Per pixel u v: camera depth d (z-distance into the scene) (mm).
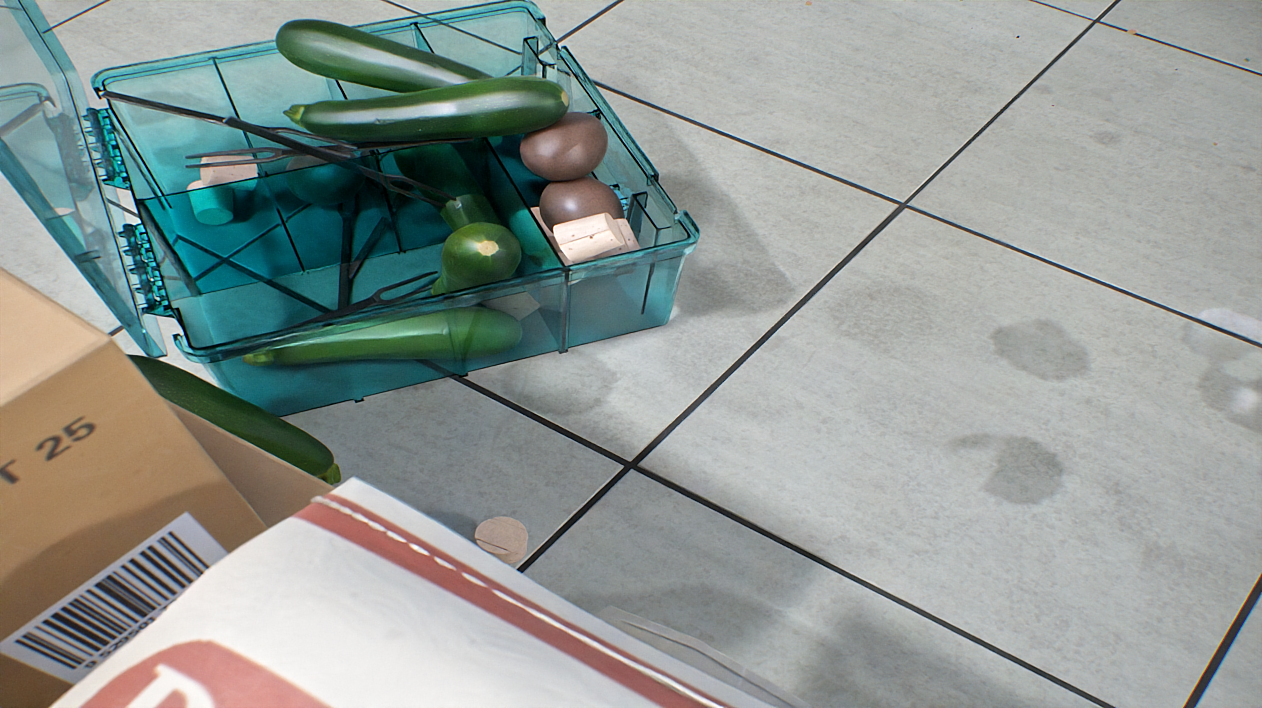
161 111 831
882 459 824
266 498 516
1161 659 733
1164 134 1052
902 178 1008
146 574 418
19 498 330
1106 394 864
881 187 1001
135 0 1148
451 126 785
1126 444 836
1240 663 732
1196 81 1102
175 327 887
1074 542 785
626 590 755
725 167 1013
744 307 911
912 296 922
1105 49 1130
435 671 279
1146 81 1100
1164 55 1126
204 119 823
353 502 364
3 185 980
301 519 347
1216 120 1066
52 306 318
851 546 779
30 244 938
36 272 919
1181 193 1004
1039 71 1107
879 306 915
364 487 378
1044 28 1150
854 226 970
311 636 285
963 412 851
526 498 798
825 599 754
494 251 714
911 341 893
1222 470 824
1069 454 830
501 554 737
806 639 736
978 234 969
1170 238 969
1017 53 1123
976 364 880
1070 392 865
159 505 391
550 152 793
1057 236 968
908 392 862
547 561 767
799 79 1091
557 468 813
